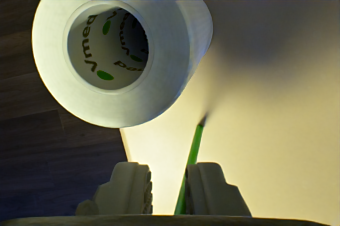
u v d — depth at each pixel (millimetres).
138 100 69
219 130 144
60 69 74
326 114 130
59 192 1258
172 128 150
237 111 140
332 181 134
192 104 145
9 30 1190
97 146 1176
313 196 137
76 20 72
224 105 141
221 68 138
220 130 143
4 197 1335
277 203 142
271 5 128
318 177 135
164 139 152
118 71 88
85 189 1223
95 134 1170
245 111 139
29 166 1276
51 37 73
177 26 64
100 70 82
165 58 66
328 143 132
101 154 1178
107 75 81
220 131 143
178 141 150
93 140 1177
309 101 131
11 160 1295
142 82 68
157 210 160
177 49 65
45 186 1272
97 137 1170
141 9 66
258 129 139
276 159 139
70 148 1210
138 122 71
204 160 148
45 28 73
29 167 1277
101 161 1183
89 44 83
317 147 133
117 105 71
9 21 1183
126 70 91
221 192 72
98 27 87
